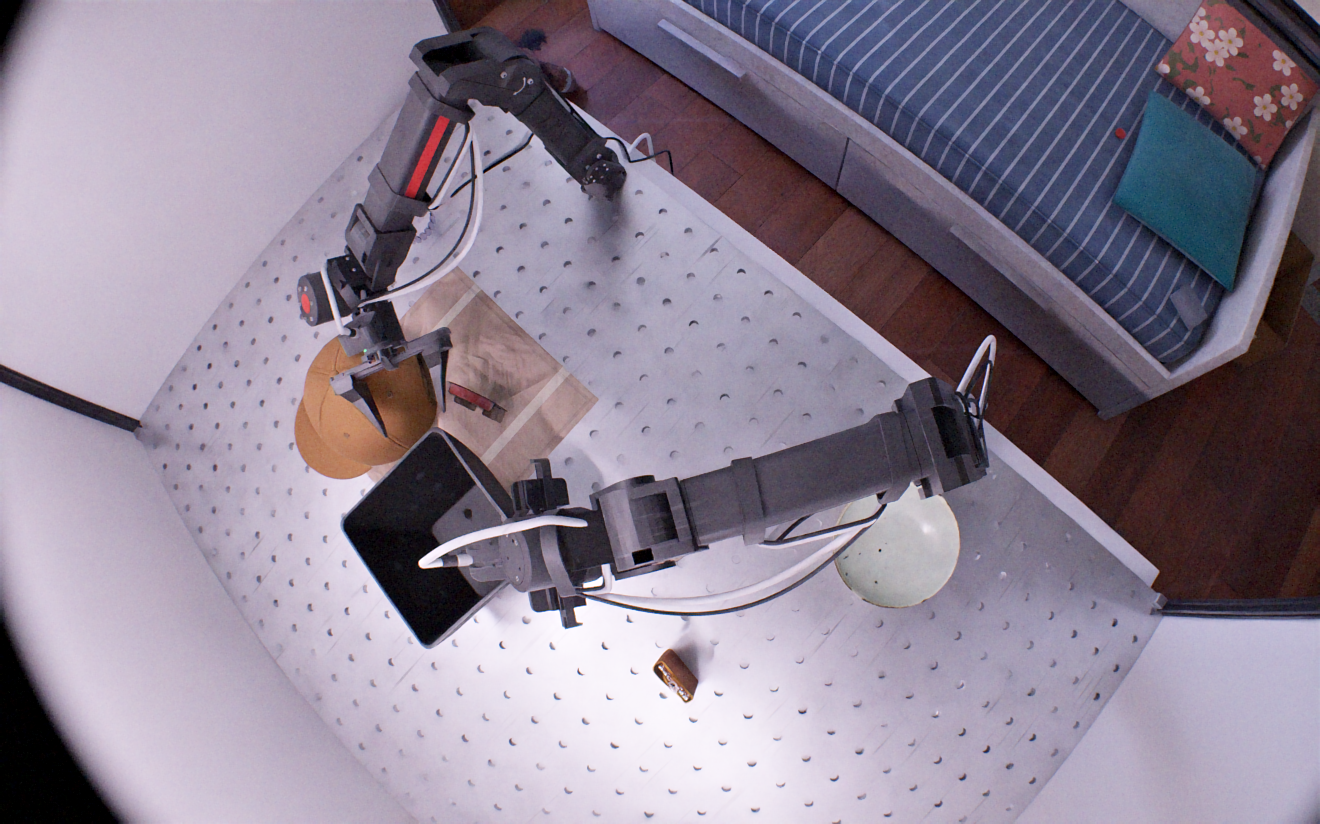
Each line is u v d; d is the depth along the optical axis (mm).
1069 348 1609
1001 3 1544
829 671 837
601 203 1044
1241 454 1673
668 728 815
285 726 707
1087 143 1414
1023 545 891
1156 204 1269
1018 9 1538
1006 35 1508
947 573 821
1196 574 1573
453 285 1007
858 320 986
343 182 1072
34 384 656
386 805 734
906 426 508
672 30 1784
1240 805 408
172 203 795
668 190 1053
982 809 761
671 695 829
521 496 662
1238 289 1252
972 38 1505
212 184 850
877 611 860
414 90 639
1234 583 1554
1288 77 1214
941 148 1459
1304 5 1132
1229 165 1283
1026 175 1392
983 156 1411
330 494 910
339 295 734
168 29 616
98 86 562
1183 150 1298
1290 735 417
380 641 844
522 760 796
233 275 1001
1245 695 534
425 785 777
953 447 551
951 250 1699
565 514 561
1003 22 1522
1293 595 1522
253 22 738
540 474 671
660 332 981
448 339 813
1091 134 1422
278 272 1023
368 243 715
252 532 888
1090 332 1494
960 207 1530
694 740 809
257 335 988
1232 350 1126
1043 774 772
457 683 829
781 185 1941
